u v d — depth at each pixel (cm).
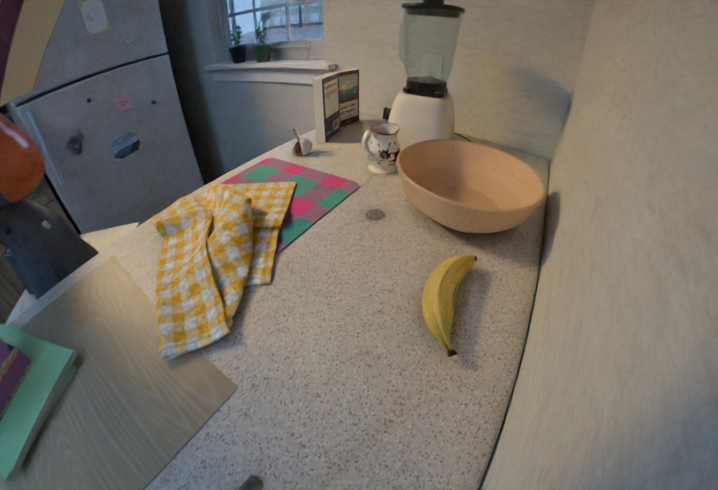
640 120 17.2
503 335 33.4
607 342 13.8
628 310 12.8
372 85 94.1
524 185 50.6
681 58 11.0
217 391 27.4
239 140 152.1
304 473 22.0
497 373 29.7
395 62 84.9
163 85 116.0
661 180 12.7
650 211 13.4
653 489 5.4
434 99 62.7
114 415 23.3
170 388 26.9
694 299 7.6
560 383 17.9
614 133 23.5
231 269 38.7
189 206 51.0
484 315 35.8
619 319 13.5
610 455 8.6
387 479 21.8
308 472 22.1
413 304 37.3
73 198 96.9
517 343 32.5
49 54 65.3
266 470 21.9
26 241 45.7
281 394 27.9
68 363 25.4
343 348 32.4
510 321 35.0
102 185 108.0
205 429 24.2
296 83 109.7
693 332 7.1
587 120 37.9
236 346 31.9
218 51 124.5
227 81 129.5
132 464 19.9
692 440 5.0
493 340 33.0
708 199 8.0
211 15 111.0
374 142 60.1
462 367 30.5
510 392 27.9
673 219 10.7
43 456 17.5
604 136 27.0
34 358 24.3
